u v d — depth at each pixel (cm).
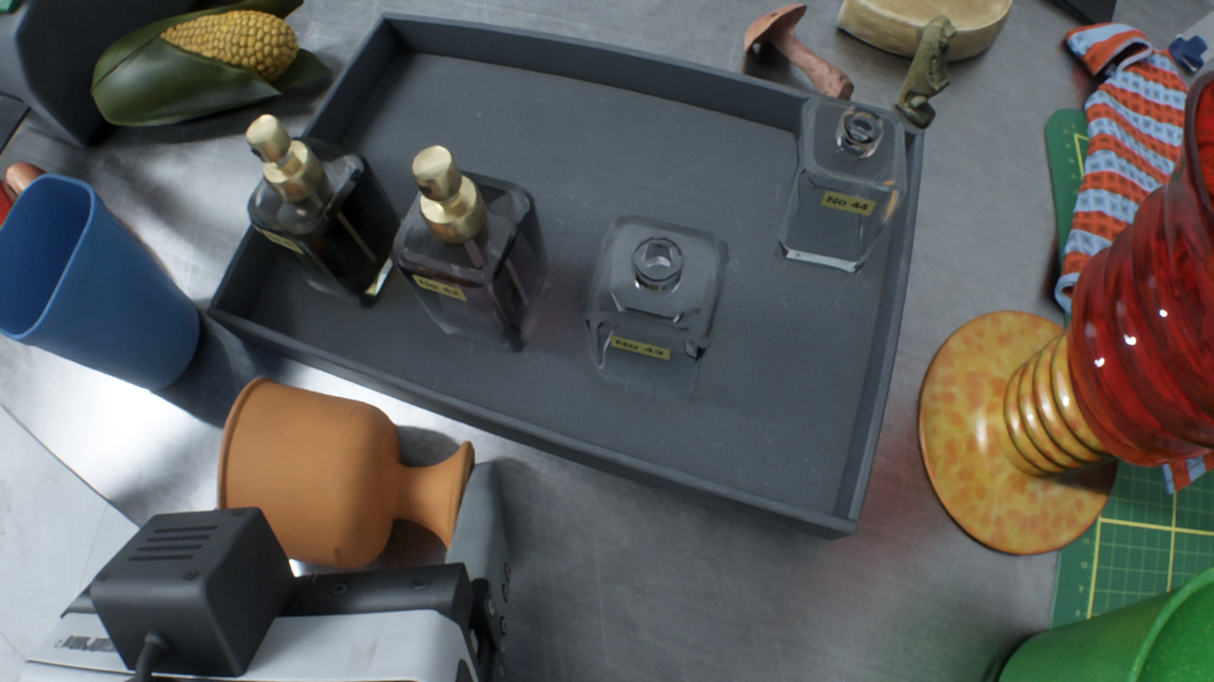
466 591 14.0
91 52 29.9
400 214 29.0
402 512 22.1
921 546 23.3
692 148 29.1
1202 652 14.2
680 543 24.1
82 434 27.0
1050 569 22.3
